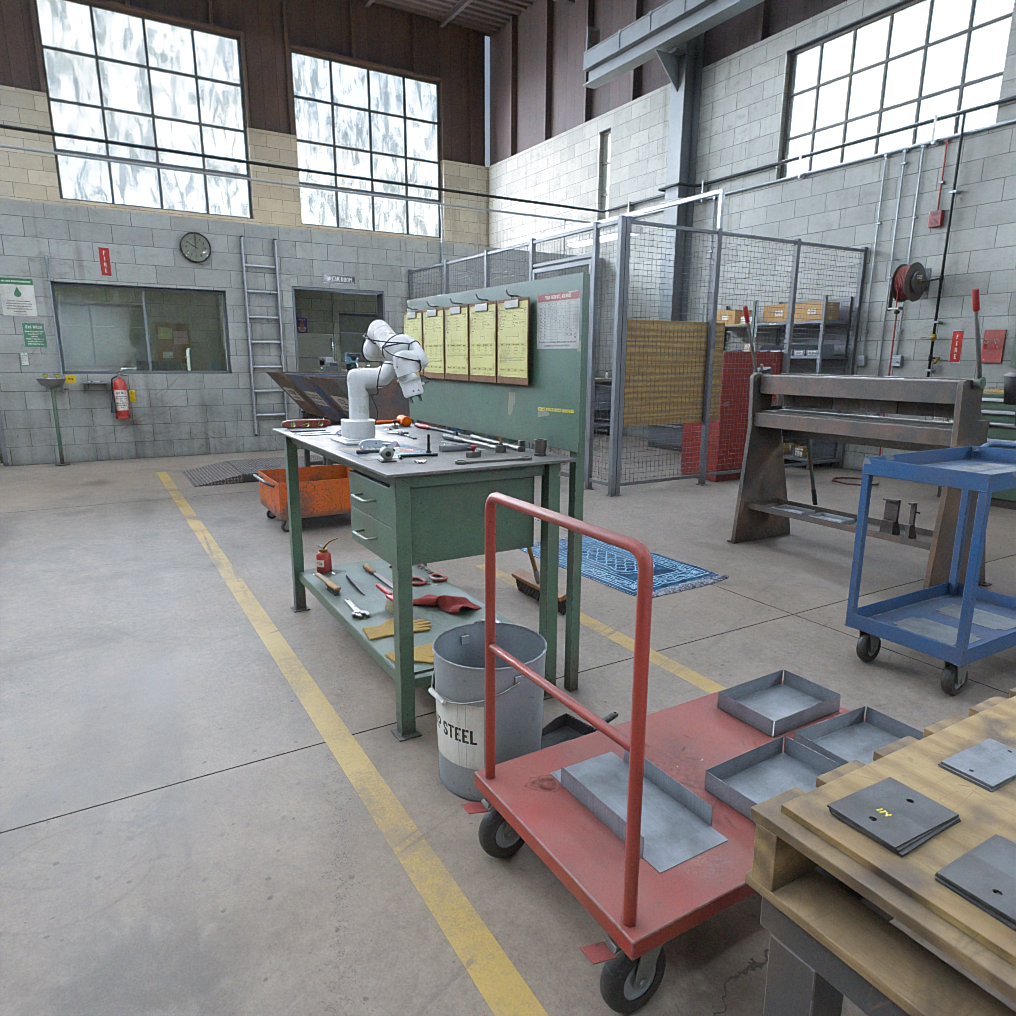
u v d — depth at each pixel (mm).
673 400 6638
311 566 4219
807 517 4388
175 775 2130
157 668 2848
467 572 4120
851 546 4746
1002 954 798
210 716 2474
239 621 3348
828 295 7444
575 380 2408
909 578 4069
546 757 1839
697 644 3113
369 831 1883
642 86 10406
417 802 2005
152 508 5765
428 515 2289
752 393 4611
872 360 7664
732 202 9047
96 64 10726
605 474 7562
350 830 1887
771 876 1035
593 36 10094
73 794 2040
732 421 7114
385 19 12724
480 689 1919
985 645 2615
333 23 12299
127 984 1433
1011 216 6424
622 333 6115
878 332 7576
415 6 12603
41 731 2376
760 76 8514
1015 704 1351
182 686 2695
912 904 873
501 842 1772
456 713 1965
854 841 965
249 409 9016
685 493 6540
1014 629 2899
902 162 7193
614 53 9646
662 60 9048
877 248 7496
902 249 7275
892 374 7492
